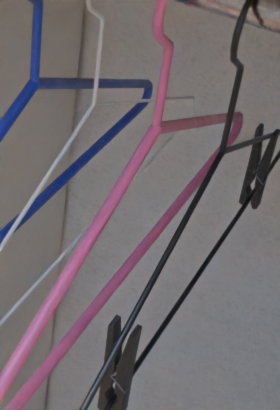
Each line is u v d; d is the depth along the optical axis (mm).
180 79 775
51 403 1133
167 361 984
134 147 841
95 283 971
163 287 924
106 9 773
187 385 989
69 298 1005
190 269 892
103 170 876
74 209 925
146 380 1019
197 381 978
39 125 777
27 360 991
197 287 901
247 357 921
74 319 1021
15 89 707
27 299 916
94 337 1021
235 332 909
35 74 529
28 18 682
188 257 884
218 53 744
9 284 854
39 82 535
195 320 928
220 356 939
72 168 649
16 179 776
